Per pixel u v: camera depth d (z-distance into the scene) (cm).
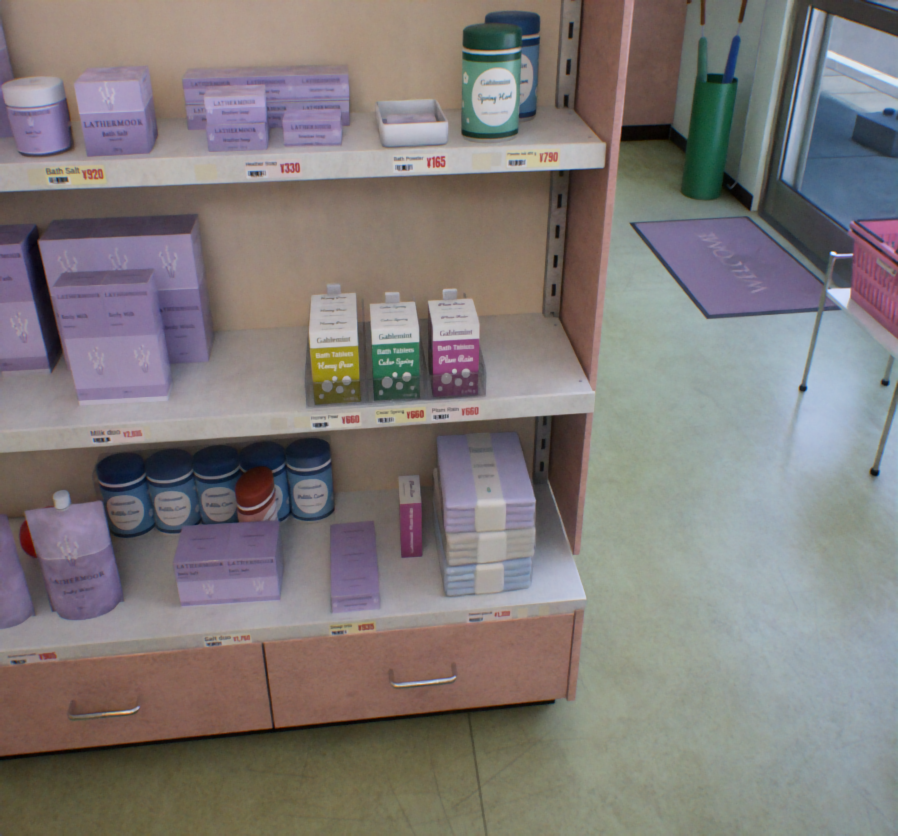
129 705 146.0
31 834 143.8
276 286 150.5
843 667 172.9
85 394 131.6
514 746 157.8
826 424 245.6
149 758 155.8
